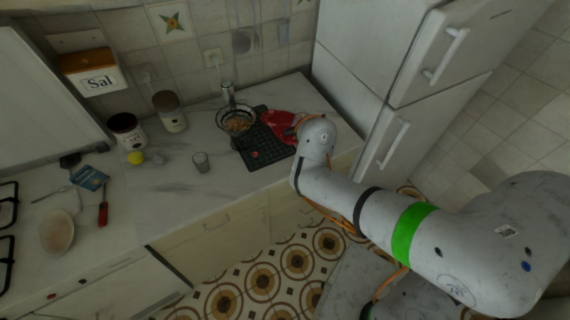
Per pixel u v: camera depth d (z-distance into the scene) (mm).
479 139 1537
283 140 1209
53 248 1003
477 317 1620
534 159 1361
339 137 1253
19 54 904
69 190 1145
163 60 1154
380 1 957
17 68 927
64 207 1101
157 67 1163
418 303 713
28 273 963
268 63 1422
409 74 952
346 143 1232
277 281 1685
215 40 1195
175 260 1204
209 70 1286
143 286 1263
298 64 1529
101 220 1047
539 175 496
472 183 1677
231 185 1085
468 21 864
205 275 1528
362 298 939
